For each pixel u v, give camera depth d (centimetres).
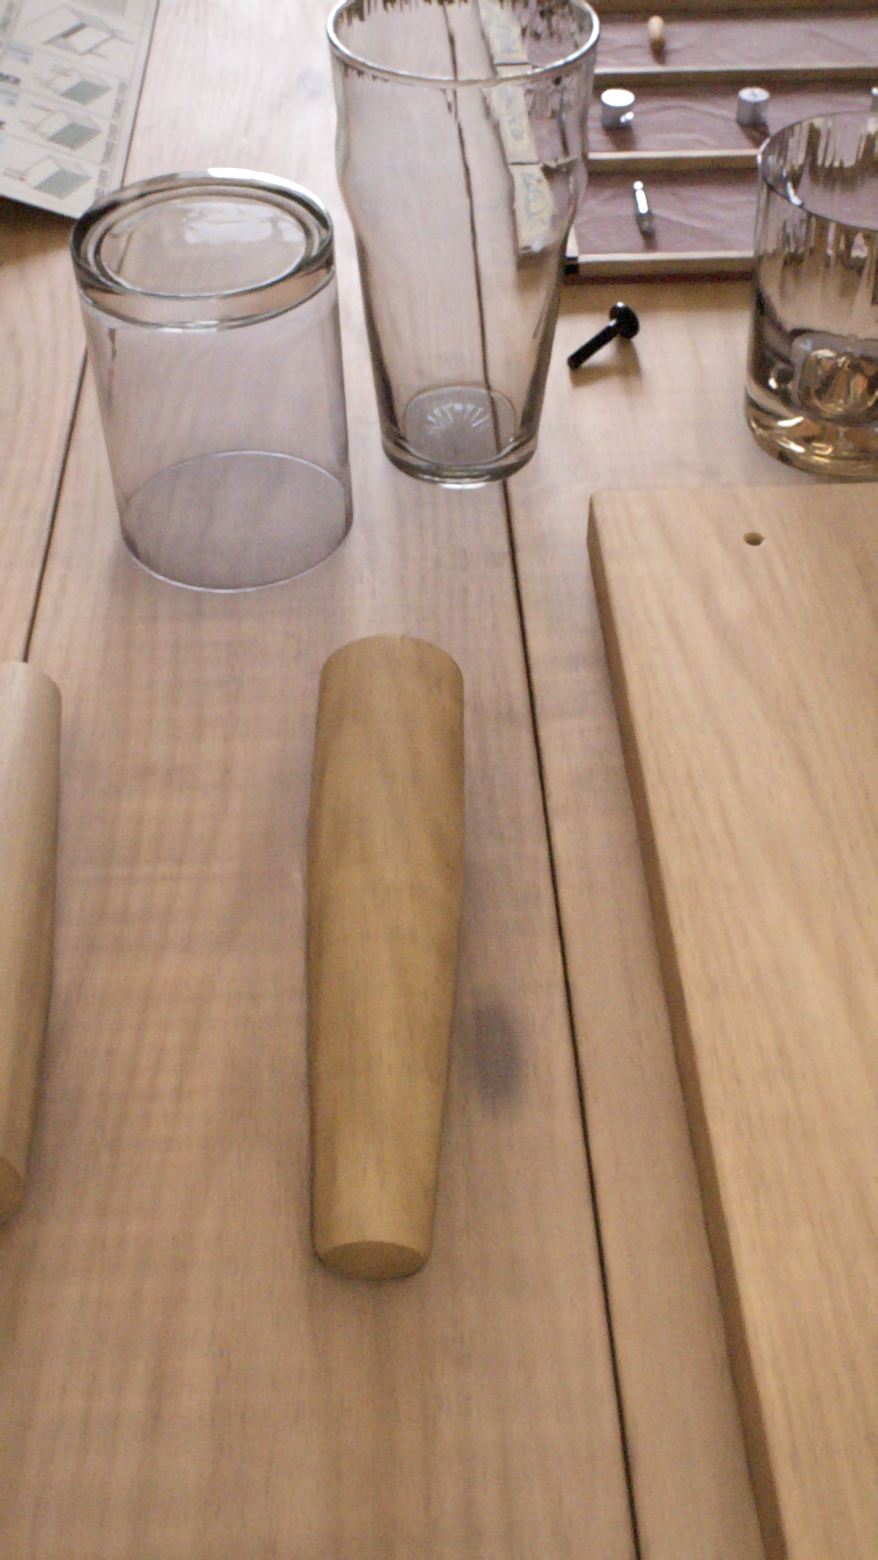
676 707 43.8
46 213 68.1
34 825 39.9
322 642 48.9
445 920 37.7
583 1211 35.6
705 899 39.0
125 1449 31.9
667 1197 35.8
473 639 49.0
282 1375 33.0
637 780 42.9
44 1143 36.8
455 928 38.2
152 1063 38.3
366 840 38.1
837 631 46.0
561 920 41.5
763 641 45.7
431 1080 35.1
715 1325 33.7
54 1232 35.2
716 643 45.6
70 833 43.4
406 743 40.0
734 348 60.6
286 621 49.6
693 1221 35.4
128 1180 36.1
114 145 72.1
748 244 65.5
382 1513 31.1
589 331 61.5
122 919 41.4
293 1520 31.0
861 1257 32.5
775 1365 30.9
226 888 42.1
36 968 36.8
